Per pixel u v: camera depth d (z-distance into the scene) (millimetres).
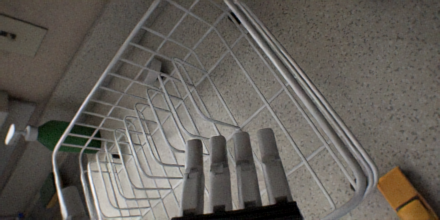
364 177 182
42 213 790
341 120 295
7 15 445
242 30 398
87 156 662
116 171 536
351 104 314
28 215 859
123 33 561
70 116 666
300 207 330
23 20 464
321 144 328
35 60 533
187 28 507
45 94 607
